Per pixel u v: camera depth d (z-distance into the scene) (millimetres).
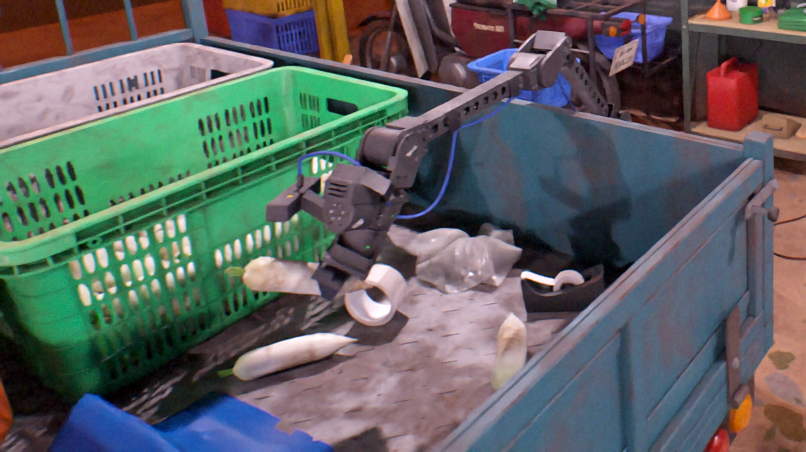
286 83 1768
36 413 1149
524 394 728
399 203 1112
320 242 1458
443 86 1634
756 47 3726
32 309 1068
